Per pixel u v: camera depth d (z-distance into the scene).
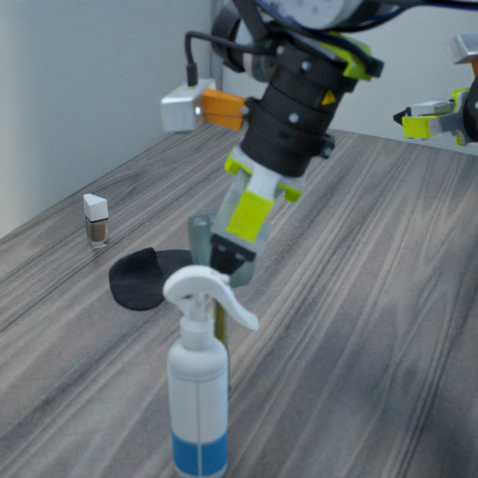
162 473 0.549
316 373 0.678
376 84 1.307
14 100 0.886
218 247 0.497
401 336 0.737
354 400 0.640
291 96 0.498
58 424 0.595
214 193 1.074
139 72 1.168
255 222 0.468
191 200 1.048
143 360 0.690
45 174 0.988
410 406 0.631
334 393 0.650
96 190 1.077
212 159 1.209
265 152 0.517
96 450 0.569
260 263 0.878
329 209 1.031
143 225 0.968
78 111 1.031
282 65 0.503
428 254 0.909
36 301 0.781
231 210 0.483
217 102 0.521
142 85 1.187
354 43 0.485
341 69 0.487
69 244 0.911
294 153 0.516
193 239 0.612
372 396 0.646
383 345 0.722
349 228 0.975
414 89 1.279
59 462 0.551
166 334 0.733
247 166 0.520
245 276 0.562
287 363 0.692
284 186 0.523
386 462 0.564
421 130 0.678
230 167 0.534
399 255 0.905
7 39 0.840
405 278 0.851
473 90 0.628
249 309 0.781
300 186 0.524
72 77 0.996
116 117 1.134
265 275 0.851
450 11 1.184
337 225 0.982
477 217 1.021
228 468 0.557
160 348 0.709
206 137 1.316
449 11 1.185
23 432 0.581
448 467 0.554
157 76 1.228
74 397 0.631
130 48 1.124
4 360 0.676
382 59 1.281
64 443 0.573
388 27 1.249
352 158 1.233
